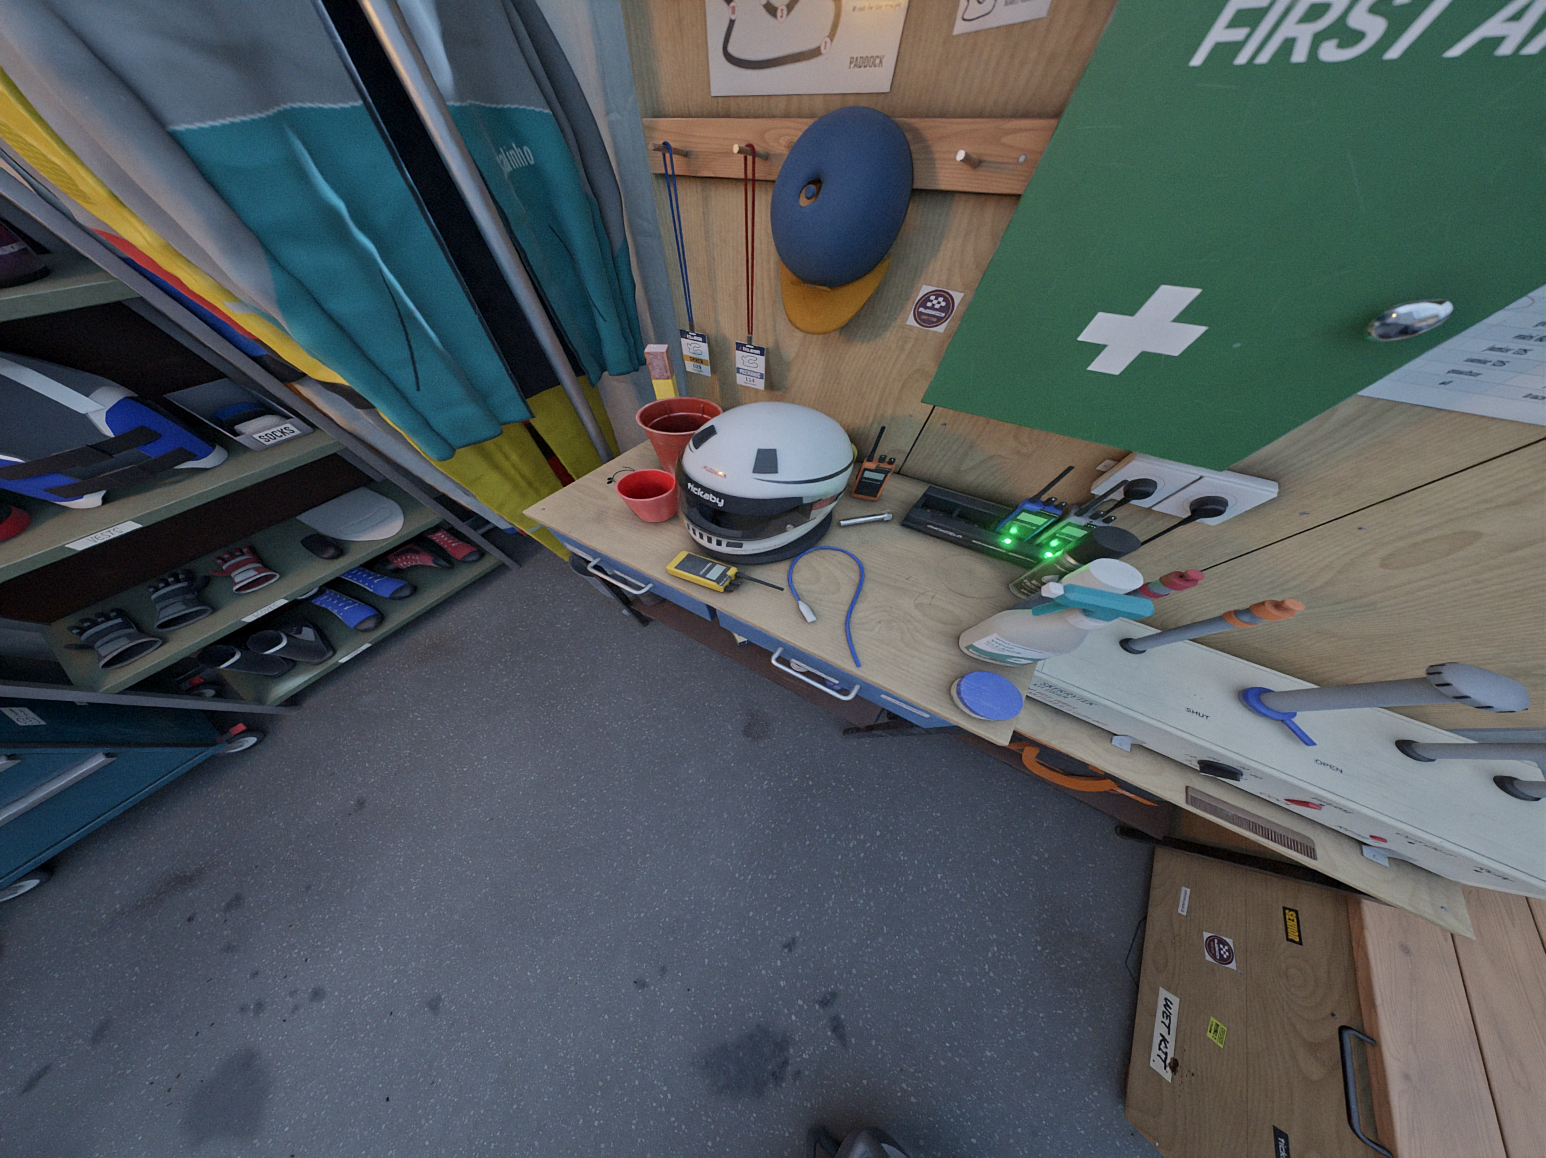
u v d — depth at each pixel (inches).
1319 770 22.91
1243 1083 25.73
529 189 23.62
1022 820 42.54
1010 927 37.03
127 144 13.44
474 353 25.78
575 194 23.90
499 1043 32.69
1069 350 16.21
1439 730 24.30
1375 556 21.17
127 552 41.15
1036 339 16.46
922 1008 33.76
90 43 12.32
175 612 38.76
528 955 36.07
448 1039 32.85
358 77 15.96
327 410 37.12
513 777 45.67
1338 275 11.55
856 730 43.09
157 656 37.36
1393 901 22.62
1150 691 26.05
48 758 33.09
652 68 19.27
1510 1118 20.49
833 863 40.26
